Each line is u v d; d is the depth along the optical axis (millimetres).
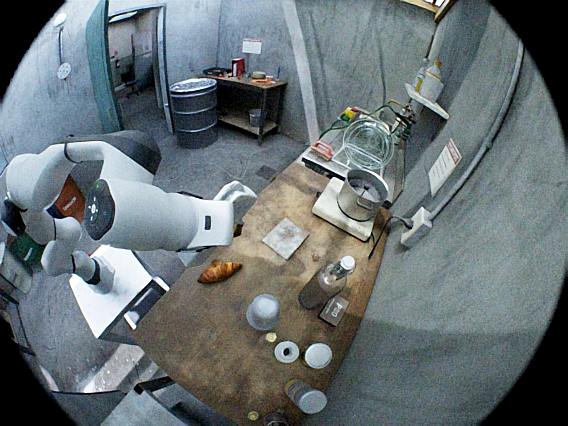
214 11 1781
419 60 1269
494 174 215
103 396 388
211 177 2173
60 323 728
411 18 955
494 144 220
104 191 146
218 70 2465
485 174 249
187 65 2175
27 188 119
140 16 3492
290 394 328
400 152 1307
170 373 377
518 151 134
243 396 375
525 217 107
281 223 783
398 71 1509
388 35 1270
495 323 98
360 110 1950
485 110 257
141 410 215
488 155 244
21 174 105
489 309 125
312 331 538
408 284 425
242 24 1936
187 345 453
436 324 230
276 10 1612
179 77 2204
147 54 3941
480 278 178
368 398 236
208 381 390
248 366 444
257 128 2696
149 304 1002
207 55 2338
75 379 441
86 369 594
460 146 400
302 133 2785
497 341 75
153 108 3421
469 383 72
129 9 817
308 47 1854
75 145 184
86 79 1018
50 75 523
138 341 414
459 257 266
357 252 750
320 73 2036
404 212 743
